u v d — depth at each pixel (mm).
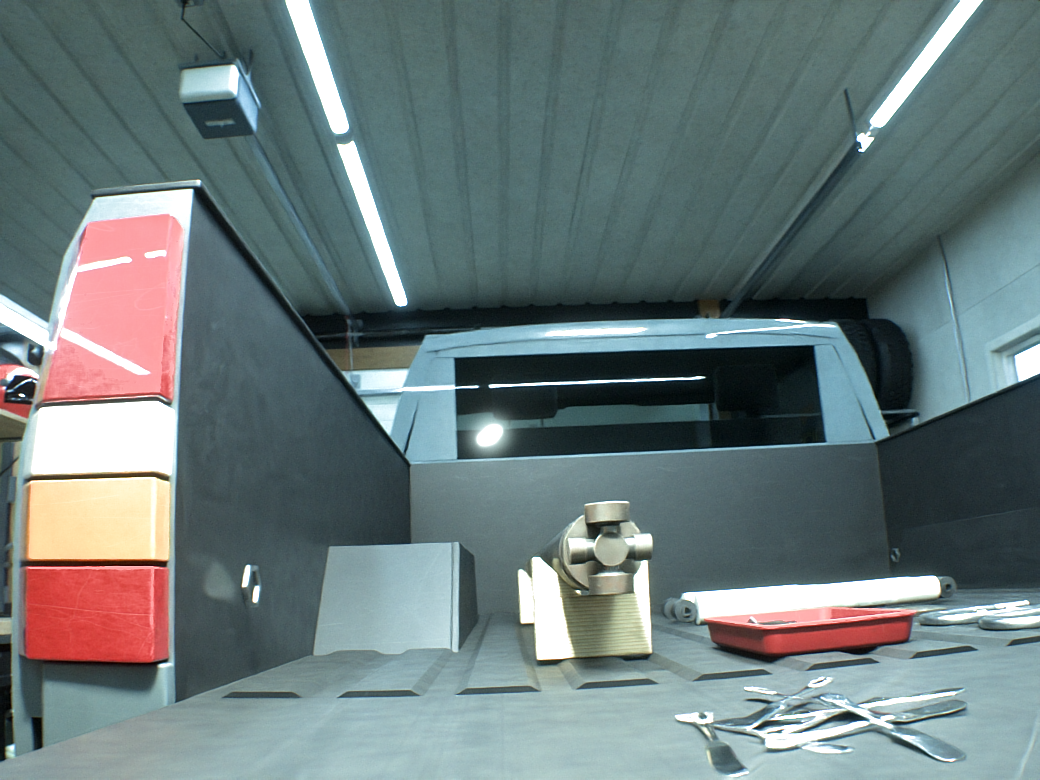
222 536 853
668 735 455
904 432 2550
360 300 6276
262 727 527
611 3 3040
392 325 6523
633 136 4083
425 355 2905
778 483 2739
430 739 480
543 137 4052
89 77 3269
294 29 3090
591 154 4256
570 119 3878
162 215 750
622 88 3626
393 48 3289
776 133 4031
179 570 726
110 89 3351
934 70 3468
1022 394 1905
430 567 1360
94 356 722
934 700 474
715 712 519
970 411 2157
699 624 1424
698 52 3357
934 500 2373
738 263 5810
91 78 3281
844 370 2911
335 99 3512
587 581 839
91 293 736
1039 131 3965
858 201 4819
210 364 840
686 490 2731
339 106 3580
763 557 2684
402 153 4127
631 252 5586
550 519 2706
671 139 4087
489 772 387
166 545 711
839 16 3093
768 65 3447
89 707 665
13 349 6453
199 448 798
